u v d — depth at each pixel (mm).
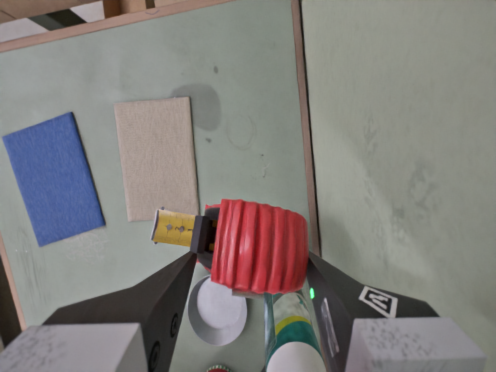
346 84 174
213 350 336
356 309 69
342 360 71
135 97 289
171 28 277
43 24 349
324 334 88
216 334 324
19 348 53
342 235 223
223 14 275
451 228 90
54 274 322
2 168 303
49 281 324
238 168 299
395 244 131
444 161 90
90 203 304
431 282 105
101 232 313
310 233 310
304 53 292
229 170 300
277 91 286
